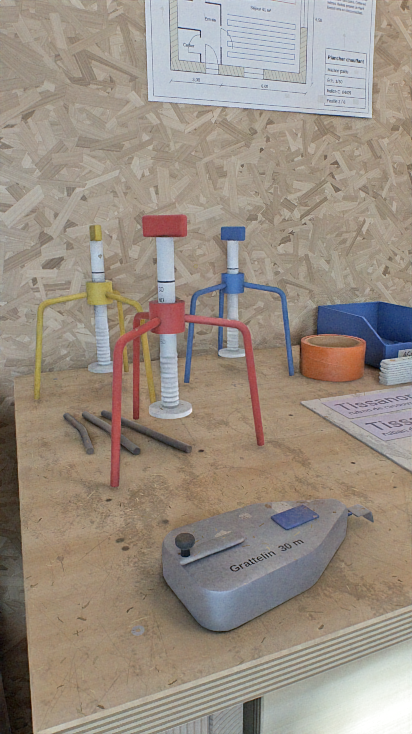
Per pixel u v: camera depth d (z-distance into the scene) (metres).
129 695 0.247
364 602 0.307
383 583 0.323
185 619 0.295
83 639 0.281
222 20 0.787
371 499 0.422
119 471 0.441
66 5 0.707
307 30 0.841
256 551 0.309
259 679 0.270
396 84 0.928
